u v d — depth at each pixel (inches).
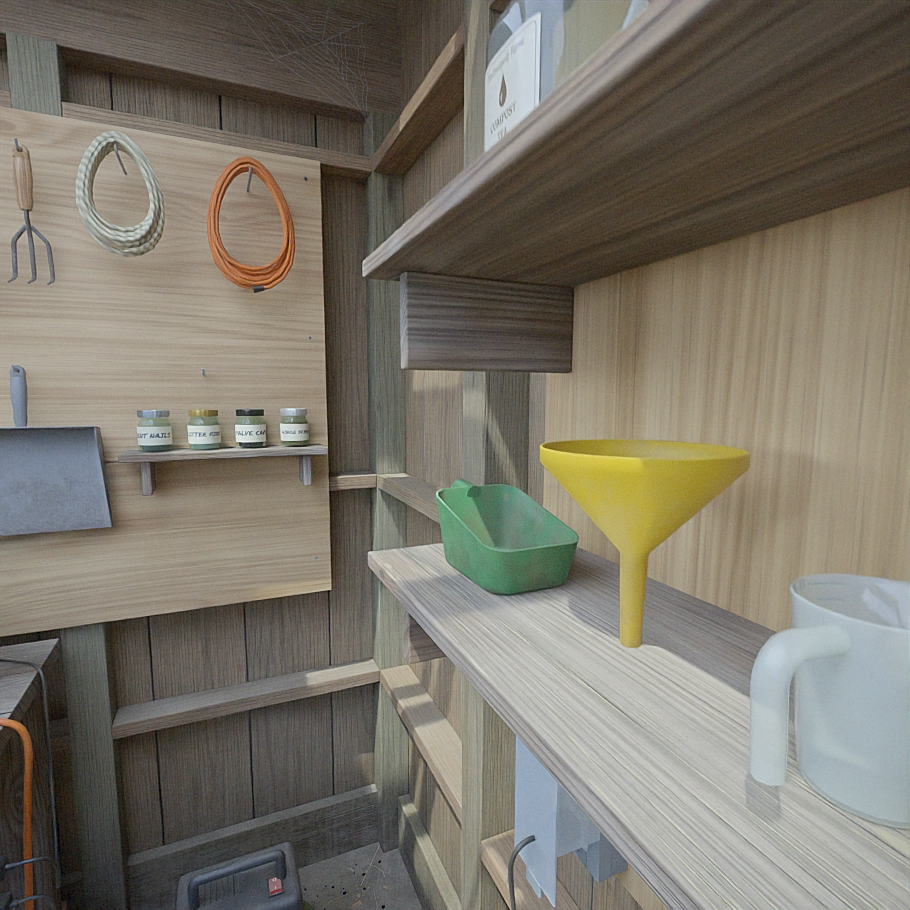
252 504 55.81
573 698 12.97
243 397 54.32
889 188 13.10
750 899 7.83
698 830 9.06
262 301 54.04
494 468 36.93
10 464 46.43
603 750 11.09
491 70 17.09
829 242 14.79
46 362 47.53
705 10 7.07
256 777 63.49
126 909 56.09
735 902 7.78
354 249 61.27
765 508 16.90
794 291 15.74
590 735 11.57
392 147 51.96
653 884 8.66
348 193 60.32
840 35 7.51
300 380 56.36
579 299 24.95
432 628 17.48
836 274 14.66
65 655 51.27
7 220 45.38
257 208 52.92
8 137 44.81
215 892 47.10
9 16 44.97
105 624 53.17
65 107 46.71
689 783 10.15
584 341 24.76
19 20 45.25
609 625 17.06
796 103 9.27
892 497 13.68
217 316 52.56
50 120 45.79
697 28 7.37
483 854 39.62
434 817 59.64
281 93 53.91
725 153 11.21
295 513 57.68
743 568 17.72
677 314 19.74
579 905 34.76
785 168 11.95
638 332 21.59
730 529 18.10
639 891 23.09
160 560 52.94
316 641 64.58
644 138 10.56
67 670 51.48
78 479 48.40
